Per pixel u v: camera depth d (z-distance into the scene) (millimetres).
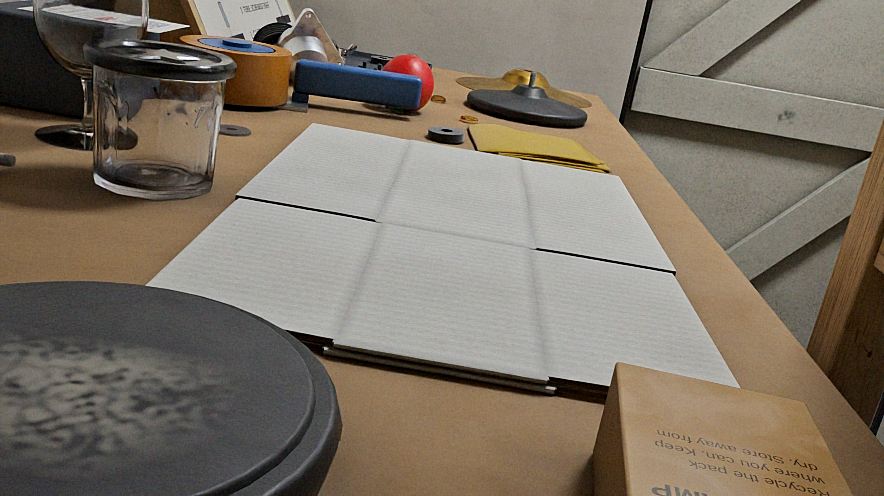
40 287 309
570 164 828
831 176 1623
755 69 1570
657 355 414
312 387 274
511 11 1466
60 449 222
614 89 1497
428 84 935
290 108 859
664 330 446
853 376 530
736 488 250
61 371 256
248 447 237
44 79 679
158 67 497
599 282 501
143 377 262
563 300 463
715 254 622
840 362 528
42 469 213
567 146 877
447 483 299
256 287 413
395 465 304
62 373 255
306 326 381
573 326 431
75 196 515
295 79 881
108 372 260
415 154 734
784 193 1638
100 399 247
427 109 994
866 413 538
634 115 1608
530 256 526
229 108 822
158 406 249
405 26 1484
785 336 488
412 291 440
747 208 1652
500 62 1494
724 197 1647
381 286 440
